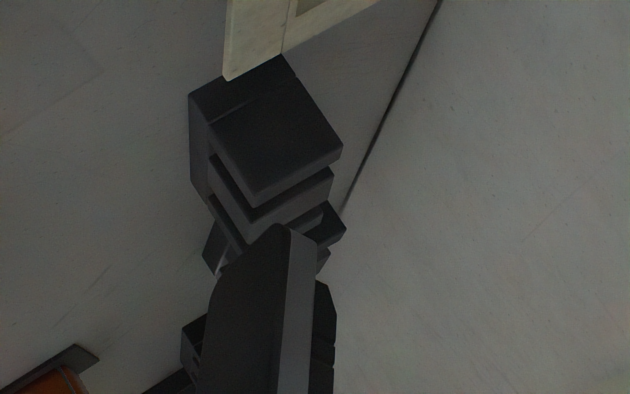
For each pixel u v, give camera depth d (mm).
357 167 474
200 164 339
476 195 402
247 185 300
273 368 170
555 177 351
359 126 426
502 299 424
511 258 402
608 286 356
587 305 373
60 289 389
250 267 193
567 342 397
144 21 259
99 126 294
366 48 357
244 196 323
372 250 513
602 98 312
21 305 380
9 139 271
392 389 583
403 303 512
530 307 408
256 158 303
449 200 422
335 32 331
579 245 359
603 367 384
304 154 304
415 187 442
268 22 181
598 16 297
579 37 308
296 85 310
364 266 532
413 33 371
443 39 369
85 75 265
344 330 605
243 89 309
